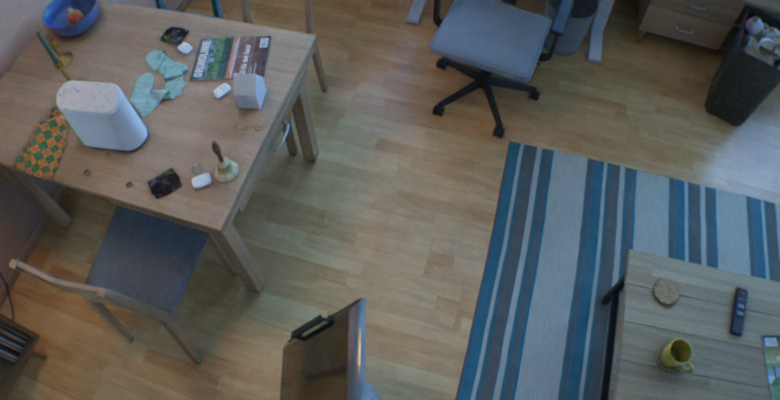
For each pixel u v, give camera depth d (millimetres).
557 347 2192
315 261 2418
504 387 2117
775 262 2343
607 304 2278
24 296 2337
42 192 2280
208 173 1769
